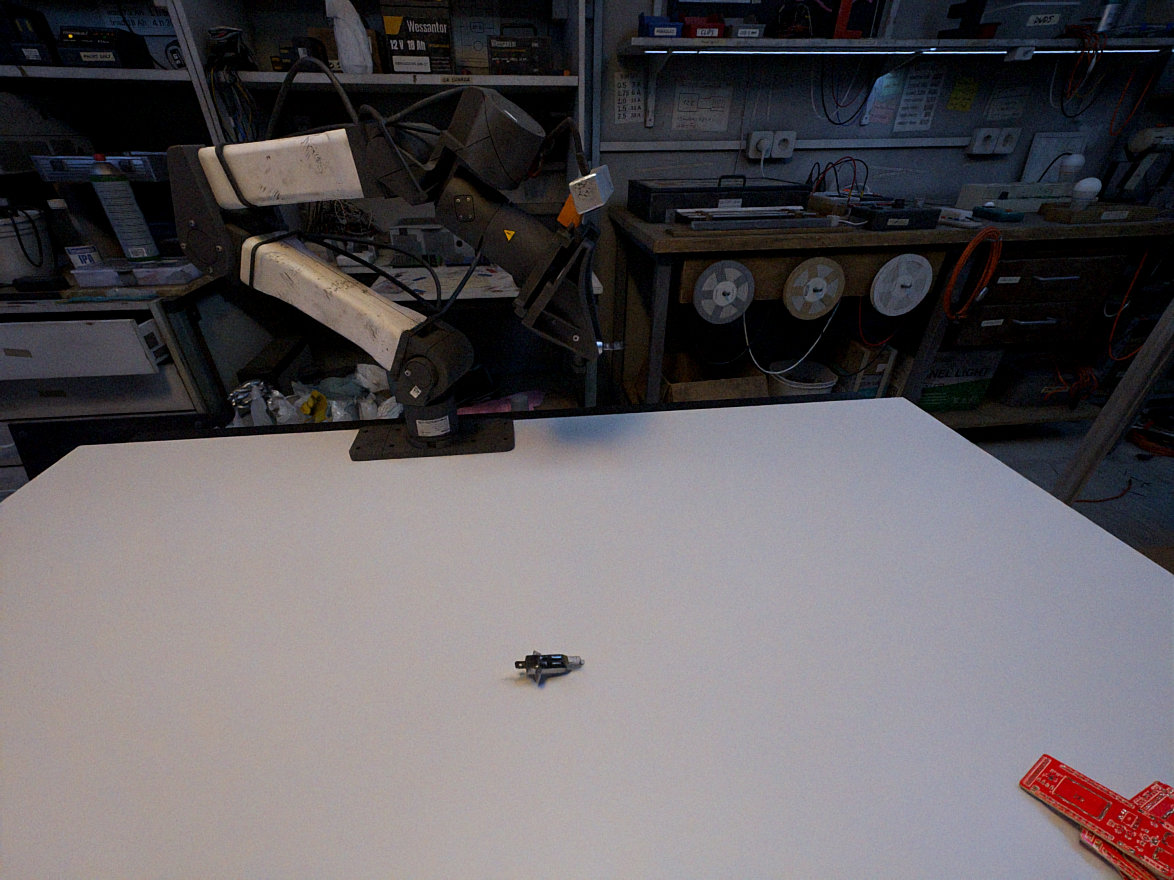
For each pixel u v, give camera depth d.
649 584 0.445
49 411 1.384
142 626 0.410
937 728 0.339
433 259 1.517
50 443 1.404
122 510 0.535
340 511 0.532
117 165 1.300
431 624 0.410
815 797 0.304
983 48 1.629
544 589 0.440
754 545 0.487
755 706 0.351
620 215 1.747
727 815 0.296
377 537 0.498
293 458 0.619
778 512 0.528
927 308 1.750
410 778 0.313
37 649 0.393
